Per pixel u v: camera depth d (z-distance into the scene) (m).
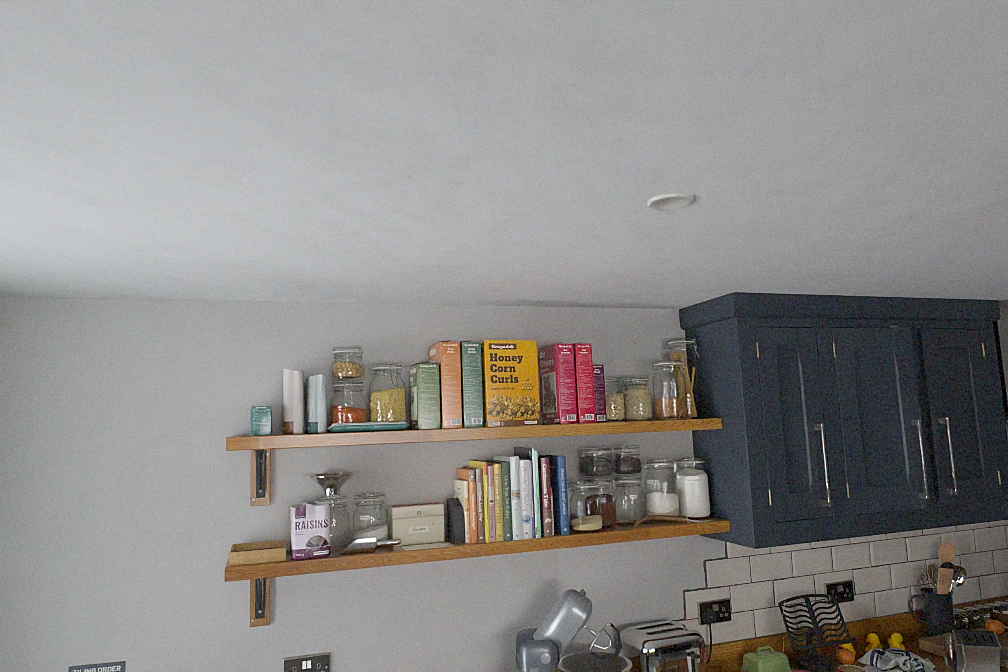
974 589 3.030
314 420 2.139
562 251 1.757
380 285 2.083
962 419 2.706
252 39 0.761
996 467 2.728
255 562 1.975
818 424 2.456
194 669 2.054
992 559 3.088
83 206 1.280
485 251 1.727
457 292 2.238
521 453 2.377
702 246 1.760
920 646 2.716
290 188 1.230
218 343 2.196
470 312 2.475
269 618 2.125
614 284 2.206
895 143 1.128
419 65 0.830
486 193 1.297
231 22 0.728
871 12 0.754
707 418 2.596
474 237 1.595
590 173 1.214
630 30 0.773
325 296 2.219
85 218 1.349
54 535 1.987
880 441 2.546
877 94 0.951
